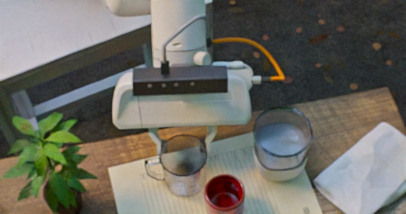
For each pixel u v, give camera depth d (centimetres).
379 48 208.5
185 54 84.4
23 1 114.6
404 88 199.2
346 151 98.5
